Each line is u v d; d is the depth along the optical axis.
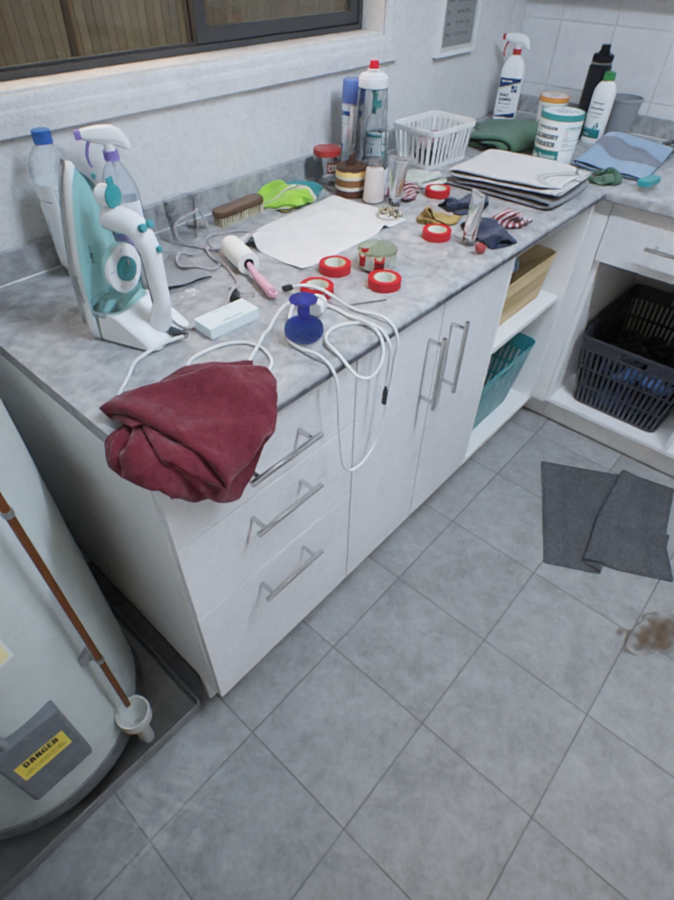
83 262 0.894
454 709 1.399
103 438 0.824
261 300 1.090
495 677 1.460
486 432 1.958
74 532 1.507
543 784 1.279
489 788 1.272
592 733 1.362
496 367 2.073
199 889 1.132
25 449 0.907
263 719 1.375
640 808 1.247
